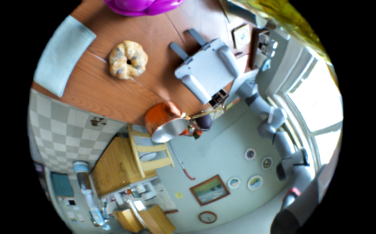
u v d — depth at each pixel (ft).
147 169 1.970
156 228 3.252
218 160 4.112
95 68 0.436
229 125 4.256
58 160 2.209
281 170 0.874
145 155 4.131
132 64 0.568
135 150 1.940
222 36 0.732
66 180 2.896
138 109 1.054
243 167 3.586
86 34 0.189
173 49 0.650
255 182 3.126
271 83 1.826
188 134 2.860
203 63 0.760
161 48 0.629
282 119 1.334
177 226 3.814
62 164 2.680
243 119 4.044
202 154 4.458
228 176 3.752
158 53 0.655
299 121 1.500
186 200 4.161
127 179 3.470
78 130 2.742
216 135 4.400
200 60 0.741
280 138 1.249
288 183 2.234
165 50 0.661
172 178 4.745
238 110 4.214
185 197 4.226
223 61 0.754
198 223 3.497
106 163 4.430
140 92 0.886
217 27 0.618
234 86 1.791
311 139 1.110
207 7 0.402
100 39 0.302
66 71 0.243
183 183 4.462
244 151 3.739
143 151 2.166
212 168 4.128
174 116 1.085
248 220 2.210
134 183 3.477
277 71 1.359
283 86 1.641
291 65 0.871
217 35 0.706
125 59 0.492
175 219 4.018
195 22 0.523
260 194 2.836
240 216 2.828
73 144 2.897
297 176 0.434
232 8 0.374
